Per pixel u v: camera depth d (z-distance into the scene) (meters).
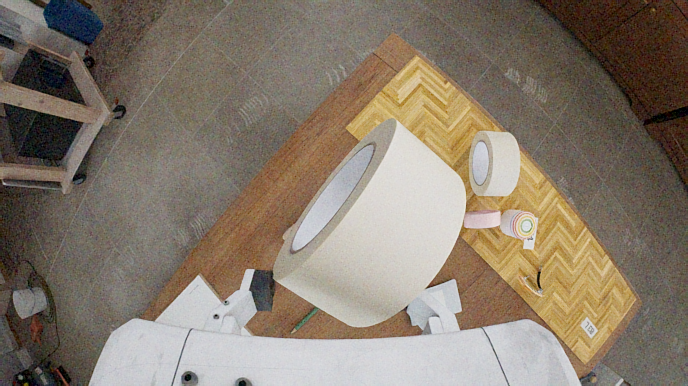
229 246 0.565
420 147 0.136
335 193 0.204
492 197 0.511
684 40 0.609
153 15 1.506
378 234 0.110
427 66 0.539
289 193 0.557
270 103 1.370
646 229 1.094
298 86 1.359
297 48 1.372
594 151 1.170
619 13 0.831
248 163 1.365
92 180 1.490
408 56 0.546
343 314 0.130
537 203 0.499
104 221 1.461
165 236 1.400
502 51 1.257
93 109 1.258
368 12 1.343
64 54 1.409
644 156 1.120
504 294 0.498
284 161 0.562
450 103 0.530
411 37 1.312
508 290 0.497
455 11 1.294
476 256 0.510
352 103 0.553
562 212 0.490
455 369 0.087
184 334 0.097
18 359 1.427
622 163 1.142
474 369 0.086
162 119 1.441
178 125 1.425
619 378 0.456
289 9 1.392
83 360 1.454
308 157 0.557
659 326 1.021
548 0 1.137
